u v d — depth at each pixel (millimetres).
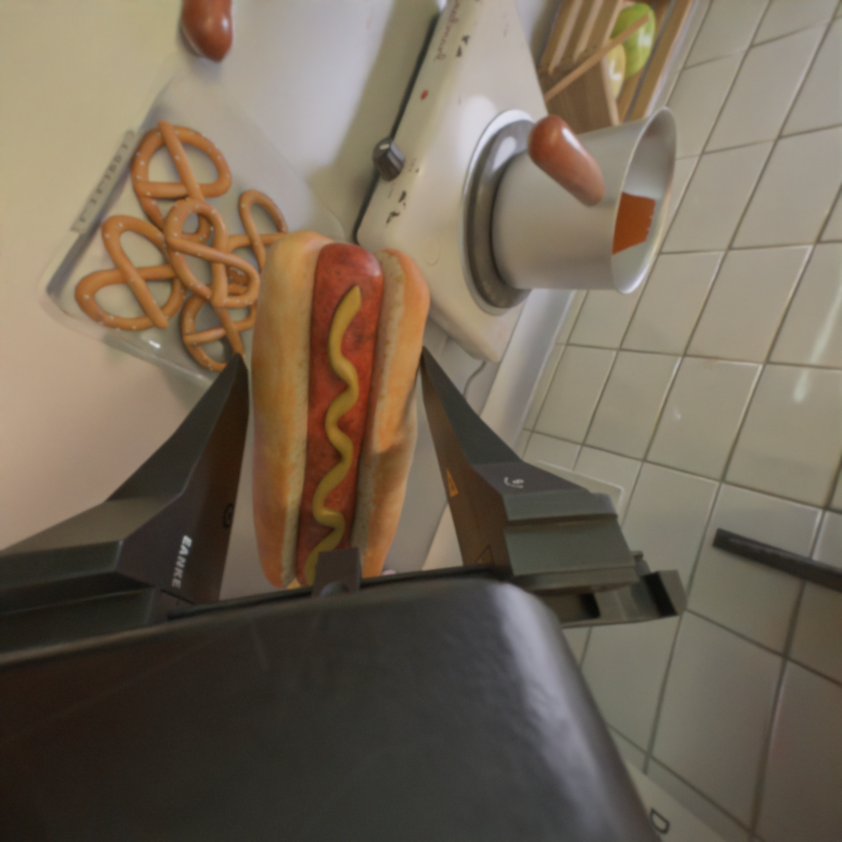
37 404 292
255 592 449
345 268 125
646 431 597
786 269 579
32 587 88
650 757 505
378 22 413
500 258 476
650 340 634
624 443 607
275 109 359
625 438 608
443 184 422
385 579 114
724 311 598
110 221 287
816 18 668
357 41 401
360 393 148
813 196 592
